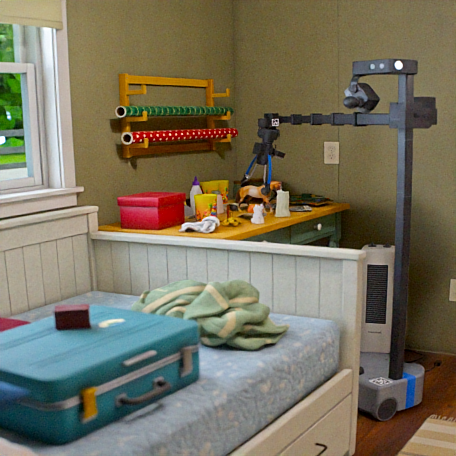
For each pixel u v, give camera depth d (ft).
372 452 7.476
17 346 4.787
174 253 7.787
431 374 9.738
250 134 11.133
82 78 8.144
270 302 7.368
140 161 9.311
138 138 8.680
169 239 7.698
